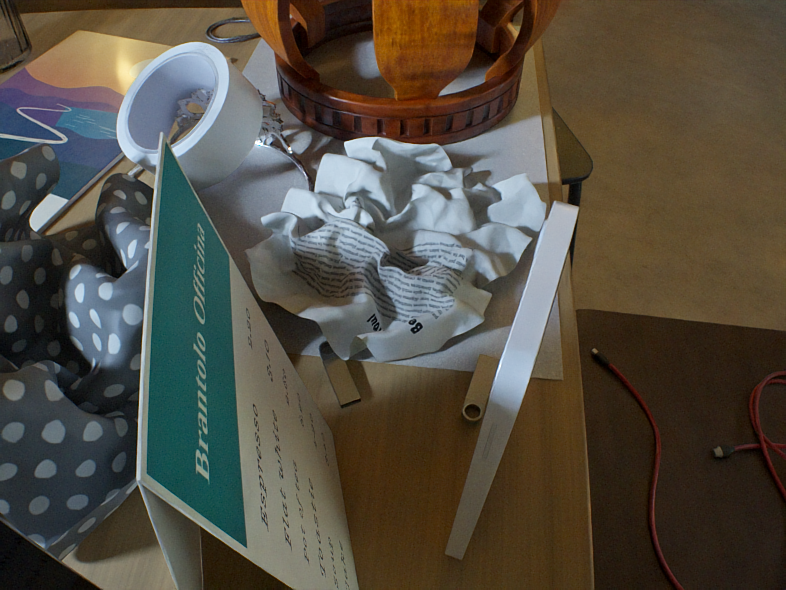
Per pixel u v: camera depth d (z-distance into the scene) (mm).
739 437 635
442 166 458
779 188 1606
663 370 693
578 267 1403
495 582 277
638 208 1536
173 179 169
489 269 373
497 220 423
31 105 527
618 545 564
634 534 570
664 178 1617
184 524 196
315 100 472
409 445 323
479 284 382
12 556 175
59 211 434
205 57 416
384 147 437
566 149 958
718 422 648
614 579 543
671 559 553
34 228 421
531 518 297
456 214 412
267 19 421
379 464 316
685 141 1732
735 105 1876
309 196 413
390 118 460
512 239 397
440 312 341
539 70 567
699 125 1790
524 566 281
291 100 503
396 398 341
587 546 287
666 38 2160
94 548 283
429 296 355
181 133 474
